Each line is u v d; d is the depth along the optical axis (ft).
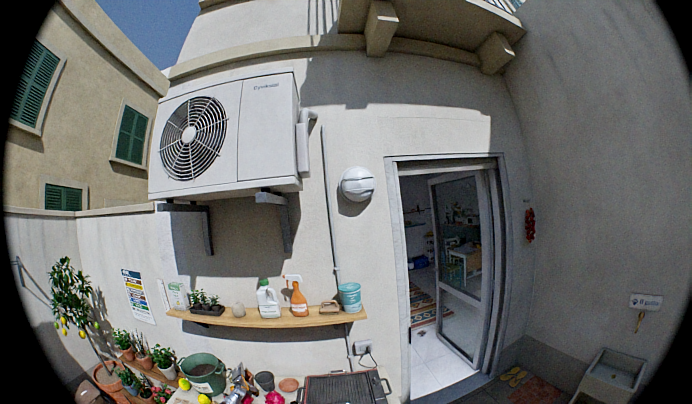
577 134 2.633
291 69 2.375
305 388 2.370
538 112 3.679
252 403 1.901
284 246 3.148
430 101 3.982
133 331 2.206
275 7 3.751
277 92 2.328
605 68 1.358
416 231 18.160
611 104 1.519
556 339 2.601
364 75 3.821
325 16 3.897
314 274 3.276
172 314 2.173
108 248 2.401
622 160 1.503
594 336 1.443
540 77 3.282
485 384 3.425
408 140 3.794
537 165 4.023
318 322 2.607
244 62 3.483
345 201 3.491
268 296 2.870
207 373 2.081
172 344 2.489
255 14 3.651
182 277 2.836
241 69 3.458
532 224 3.909
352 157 3.592
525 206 4.145
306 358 3.031
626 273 1.171
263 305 2.679
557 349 2.415
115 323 2.025
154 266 2.717
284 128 2.294
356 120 3.680
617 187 1.681
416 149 3.798
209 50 3.382
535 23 2.690
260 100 2.285
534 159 4.104
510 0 5.924
